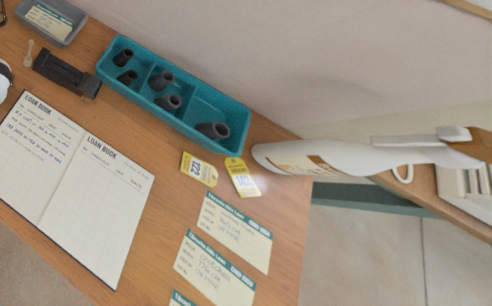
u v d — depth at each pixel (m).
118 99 0.542
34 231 0.423
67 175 0.456
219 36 0.476
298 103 0.486
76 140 0.485
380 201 0.741
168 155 0.497
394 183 0.631
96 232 0.420
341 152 0.387
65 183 0.449
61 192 0.442
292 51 0.421
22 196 0.435
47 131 0.488
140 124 0.521
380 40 0.347
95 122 0.515
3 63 0.439
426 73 0.346
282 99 0.499
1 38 0.588
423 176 0.643
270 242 0.445
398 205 0.707
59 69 0.501
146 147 0.500
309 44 0.399
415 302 1.052
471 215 0.612
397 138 0.329
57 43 0.567
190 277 0.413
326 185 0.874
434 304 1.055
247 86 0.524
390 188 0.646
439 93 0.354
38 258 1.005
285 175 0.498
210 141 0.465
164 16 0.514
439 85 0.348
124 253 0.411
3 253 1.004
